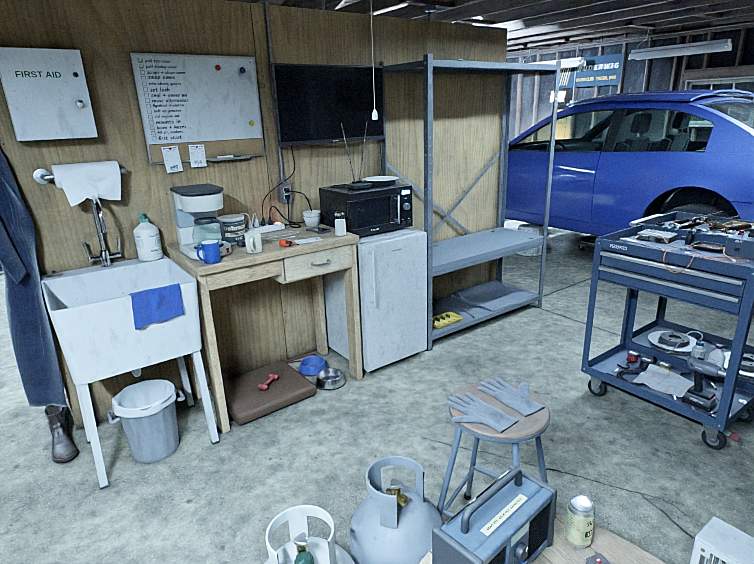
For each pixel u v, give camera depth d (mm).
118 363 2081
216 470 2280
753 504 1986
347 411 2695
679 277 2218
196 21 2463
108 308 1992
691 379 2630
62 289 2296
